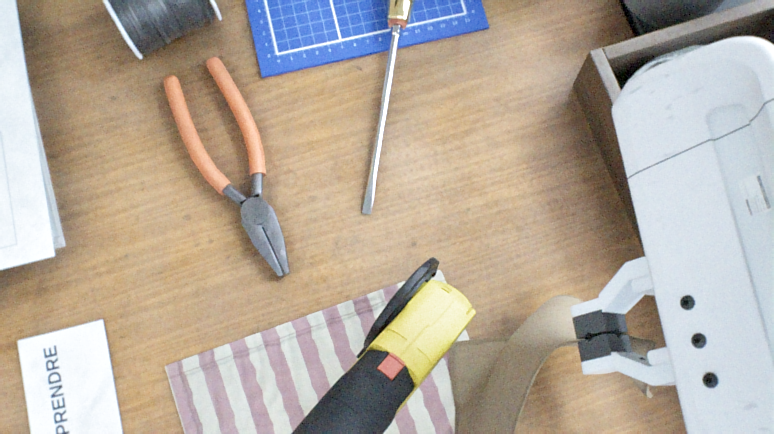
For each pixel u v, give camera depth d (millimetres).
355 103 591
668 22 595
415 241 564
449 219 568
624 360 322
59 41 604
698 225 297
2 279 556
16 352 543
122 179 575
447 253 562
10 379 538
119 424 530
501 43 604
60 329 547
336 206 570
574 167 578
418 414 532
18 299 552
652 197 312
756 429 271
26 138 553
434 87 595
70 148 581
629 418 533
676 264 301
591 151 582
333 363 540
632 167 321
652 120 317
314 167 578
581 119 588
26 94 561
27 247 533
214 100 591
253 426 529
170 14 559
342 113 589
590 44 604
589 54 537
